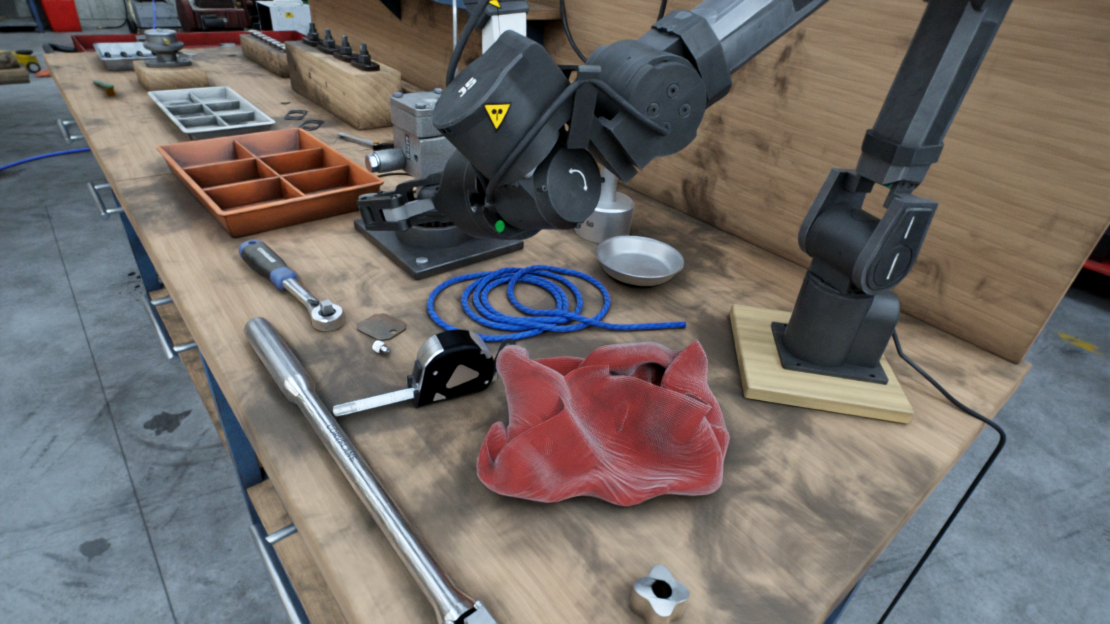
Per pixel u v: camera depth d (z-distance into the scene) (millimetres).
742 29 356
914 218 484
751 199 833
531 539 411
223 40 2143
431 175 455
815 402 548
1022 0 551
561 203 373
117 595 1228
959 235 649
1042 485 1707
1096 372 2227
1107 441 1895
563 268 732
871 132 498
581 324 631
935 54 443
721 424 489
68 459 1510
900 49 638
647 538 419
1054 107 556
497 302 667
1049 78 553
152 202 813
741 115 806
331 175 887
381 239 748
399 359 567
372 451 467
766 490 465
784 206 798
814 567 410
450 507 428
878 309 551
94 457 1521
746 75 783
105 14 6298
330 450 445
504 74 318
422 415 505
